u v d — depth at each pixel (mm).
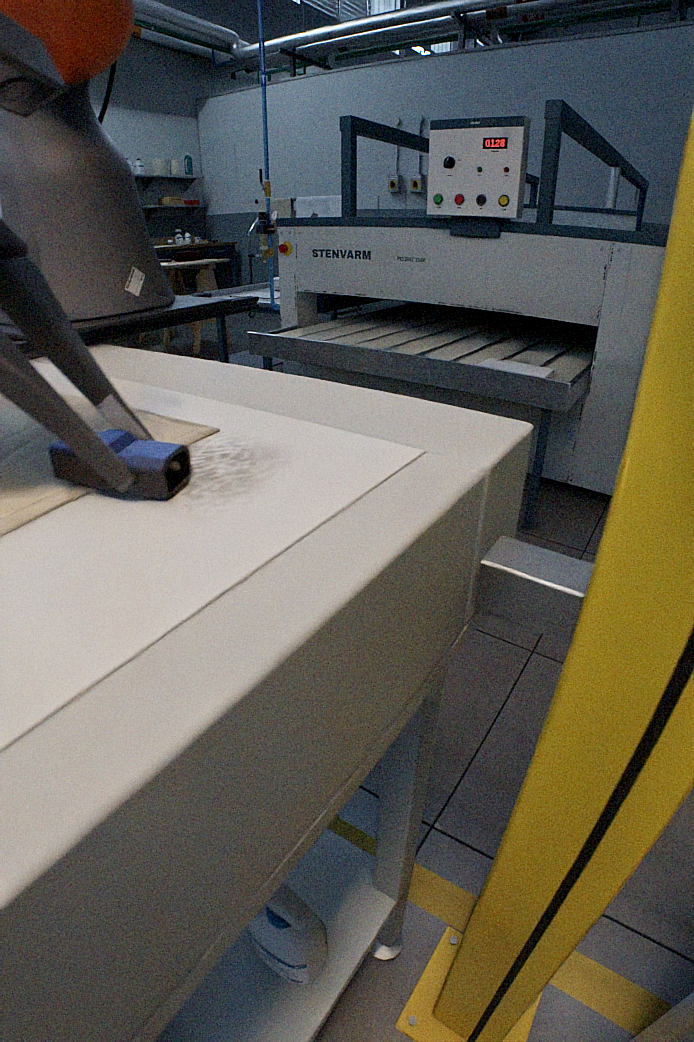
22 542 226
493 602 348
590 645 285
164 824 142
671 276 191
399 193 5119
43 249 567
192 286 6835
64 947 120
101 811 121
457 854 944
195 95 5851
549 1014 706
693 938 784
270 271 2602
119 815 125
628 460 234
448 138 1745
